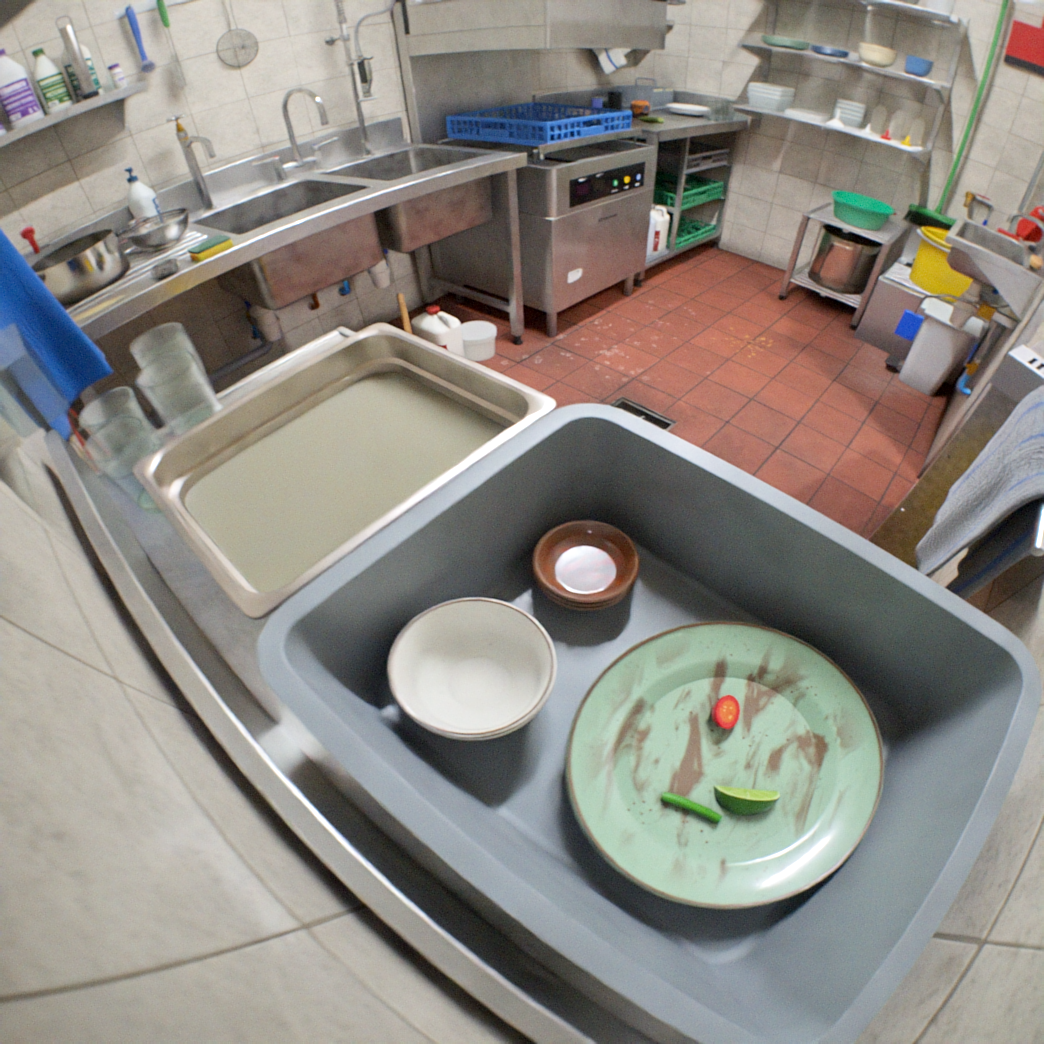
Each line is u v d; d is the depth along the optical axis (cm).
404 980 21.5
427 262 215.7
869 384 194.0
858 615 35.5
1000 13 86.2
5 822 10.6
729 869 28.8
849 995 17.1
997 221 159.8
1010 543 41.1
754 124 203.8
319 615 33.4
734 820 31.7
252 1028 10.7
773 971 23.4
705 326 220.6
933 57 123.5
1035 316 97.8
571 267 190.4
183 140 112.9
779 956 24.4
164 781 22.8
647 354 207.4
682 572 46.6
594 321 224.5
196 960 12.2
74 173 103.4
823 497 158.0
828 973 19.8
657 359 205.1
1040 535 30.8
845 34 139.3
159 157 118.5
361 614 36.4
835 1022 15.9
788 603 40.0
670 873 28.9
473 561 42.8
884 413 182.6
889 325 198.6
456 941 22.8
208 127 121.8
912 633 32.7
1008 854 20.0
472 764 37.7
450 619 39.7
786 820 31.3
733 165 229.5
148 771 22.2
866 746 32.5
